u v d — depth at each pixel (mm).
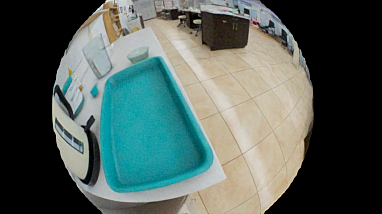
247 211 524
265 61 1841
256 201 580
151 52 407
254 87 1428
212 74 1637
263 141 984
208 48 2142
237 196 707
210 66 1756
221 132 1126
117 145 199
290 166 640
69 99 209
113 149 193
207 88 1483
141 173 167
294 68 1806
